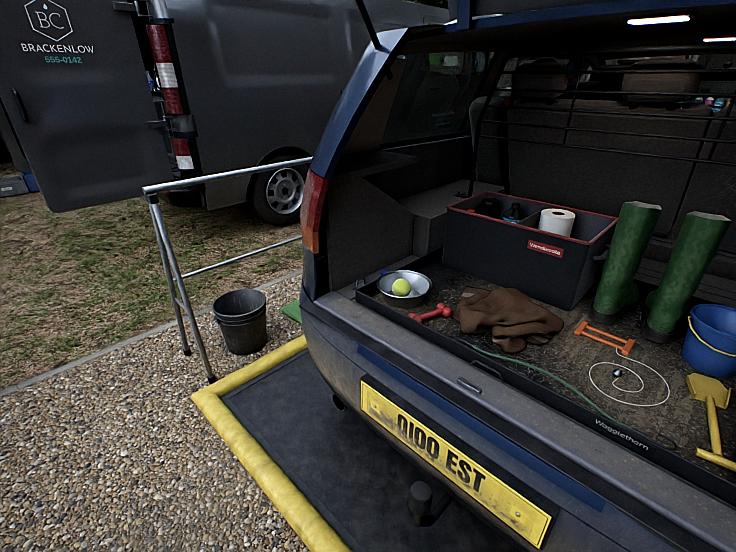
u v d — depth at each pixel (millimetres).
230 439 1496
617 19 1101
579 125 1452
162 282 2700
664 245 1531
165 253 1645
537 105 1527
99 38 2318
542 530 745
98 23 2291
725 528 633
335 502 1302
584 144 1490
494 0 972
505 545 1181
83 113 2359
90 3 2242
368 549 1172
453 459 869
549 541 780
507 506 794
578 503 713
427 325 1159
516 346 1051
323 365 1272
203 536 1217
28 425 1607
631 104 1326
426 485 929
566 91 1314
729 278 1411
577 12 860
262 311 1934
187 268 2877
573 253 1141
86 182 2478
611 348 1057
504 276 1336
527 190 1823
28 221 3850
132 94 2517
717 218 976
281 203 3545
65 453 1486
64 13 2178
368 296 1233
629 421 837
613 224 1236
